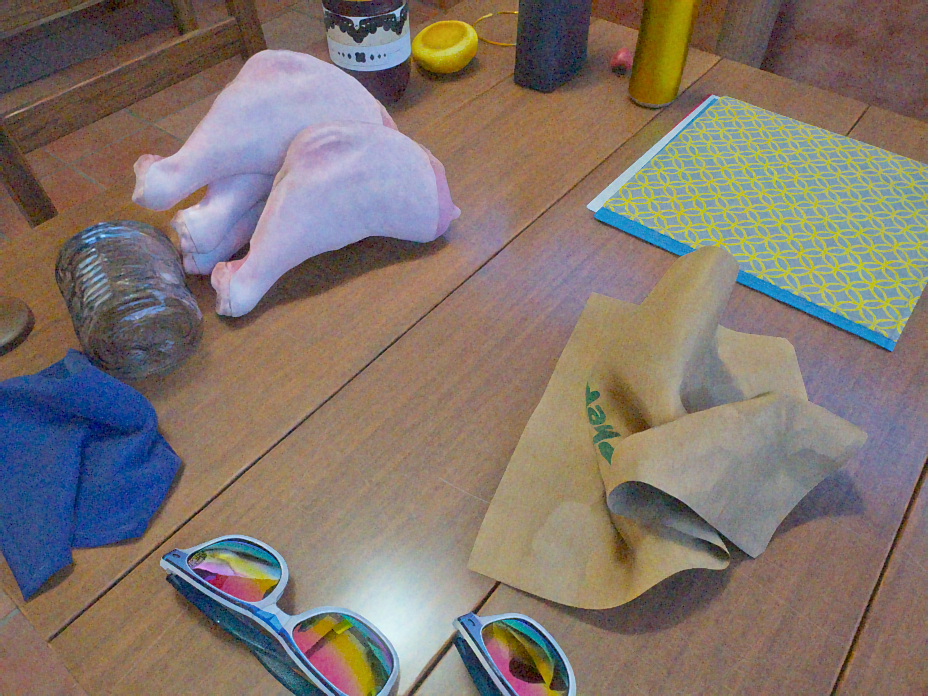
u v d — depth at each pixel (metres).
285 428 0.453
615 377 0.435
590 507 0.403
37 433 0.447
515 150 0.668
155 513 0.412
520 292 0.537
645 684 0.348
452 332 0.510
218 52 0.965
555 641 0.351
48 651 1.074
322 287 0.542
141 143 2.030
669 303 0.410
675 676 0.351
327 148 0.498
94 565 0.391
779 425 0.370
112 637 0.364
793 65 1.952
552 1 0.667
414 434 0.450
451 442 0.446
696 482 0.347
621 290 0.539
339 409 0.463
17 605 0.376
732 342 0.496
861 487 0.423
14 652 1.073
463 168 0.648
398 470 0.432
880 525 0.406
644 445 0.359
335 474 0.430
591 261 0.561
